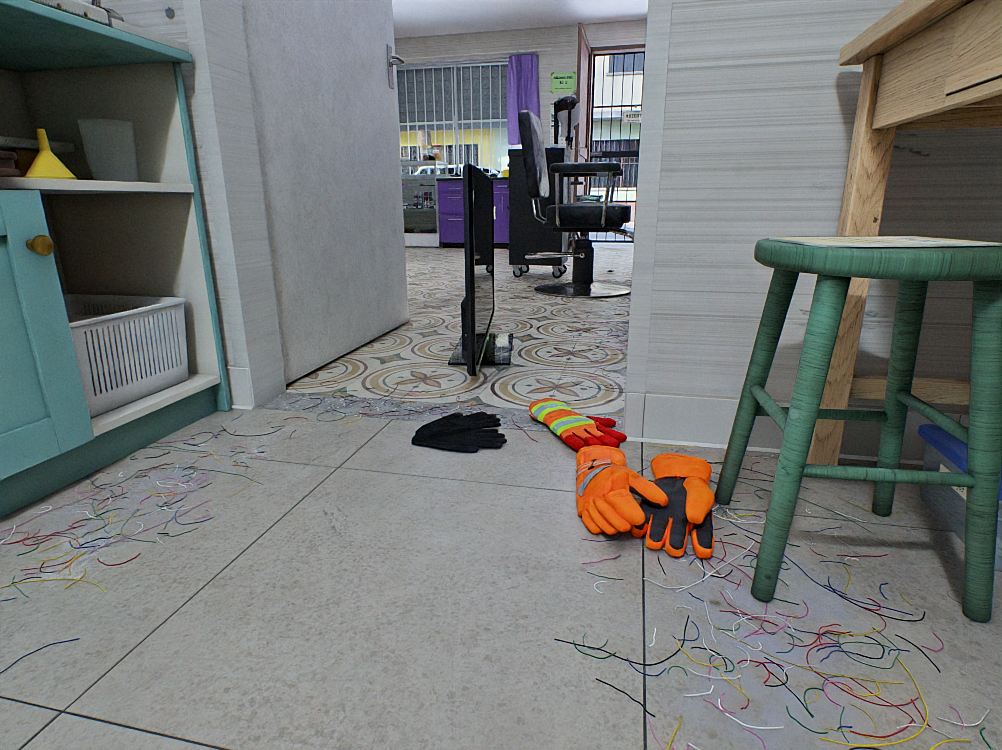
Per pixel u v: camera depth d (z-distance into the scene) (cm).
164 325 132.5
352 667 66.5
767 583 75.9
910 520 96.1
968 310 107.9
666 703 61.5
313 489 108.3
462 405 152.1
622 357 198.0
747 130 108.0
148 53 118.7
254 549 89.4
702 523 90.3
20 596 79.0
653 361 124.1
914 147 102.8
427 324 254.1
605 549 88.7
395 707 61.2
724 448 124.5
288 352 167.5
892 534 92.2
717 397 122.8
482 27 638.0
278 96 155.9
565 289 333.9
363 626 72.9
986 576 71.3
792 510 73.9
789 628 72.1
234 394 151.0
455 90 683.9
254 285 148.1
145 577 82.9
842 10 99.7
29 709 61.3
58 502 104.0
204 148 133.9
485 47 657.6
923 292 82.6
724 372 121.3
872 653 68.0
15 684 64.5
